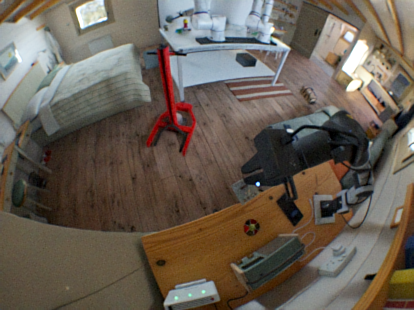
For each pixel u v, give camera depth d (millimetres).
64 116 1333
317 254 465
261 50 3057
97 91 1379
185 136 1644
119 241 388
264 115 1939
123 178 1410
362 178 230
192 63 2105
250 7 1742
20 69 795
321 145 190
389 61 1474
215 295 310
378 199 436
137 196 1336
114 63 1524
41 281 70
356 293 127
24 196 738
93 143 1586
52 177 1309
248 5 1699
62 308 69
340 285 201
